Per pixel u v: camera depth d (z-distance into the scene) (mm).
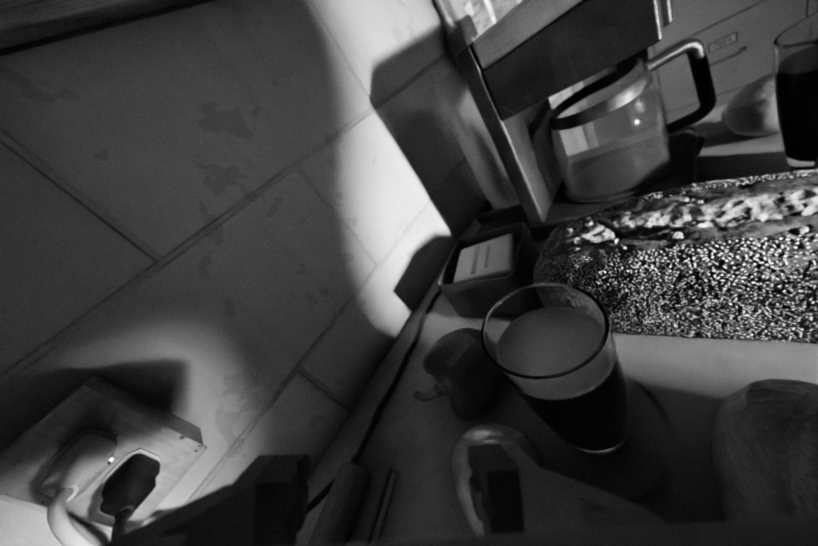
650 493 188
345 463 294
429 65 587
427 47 586
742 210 203
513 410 280
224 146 330
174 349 290
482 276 363
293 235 379
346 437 383
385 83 503
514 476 68
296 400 369
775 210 194
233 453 320
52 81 246
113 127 269
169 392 286
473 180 672
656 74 1389
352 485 278
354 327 433
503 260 360
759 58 1194
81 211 253
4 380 221
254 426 335
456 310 415
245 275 338
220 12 335
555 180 454
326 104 422
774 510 118
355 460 317
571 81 283
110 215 265
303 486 80
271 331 354
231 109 337
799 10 1069
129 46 280
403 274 507
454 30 598
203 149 316
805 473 117
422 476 285
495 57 303
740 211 204
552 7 253
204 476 301
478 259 395
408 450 315
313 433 382
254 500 65
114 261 265
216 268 318
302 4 405
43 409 233
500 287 338
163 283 287
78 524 242
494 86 323
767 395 148
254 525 65
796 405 136
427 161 566
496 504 67
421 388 370
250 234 344
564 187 458
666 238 217
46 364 235
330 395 401
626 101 309
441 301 485
